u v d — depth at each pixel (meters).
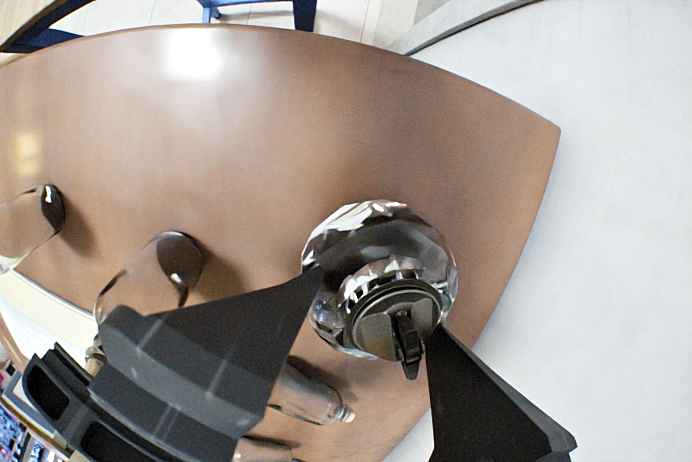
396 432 0.289
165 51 0.100
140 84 0.103
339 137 0.135
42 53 0.068
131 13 0.624
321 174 0.141
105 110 0.102
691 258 0.055
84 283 0.136
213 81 0.112
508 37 0.223
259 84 0.118
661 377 0.054
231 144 0.127
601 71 0.119
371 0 0.807
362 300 0.097
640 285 0.092
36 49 0.106
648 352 0.072
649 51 0.070
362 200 0.151
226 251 0.148
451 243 0.174
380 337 0.097
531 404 0.062
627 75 0.096
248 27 0.106
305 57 0.117
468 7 0.273
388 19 0.848
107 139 0.109
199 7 0.701
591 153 0.140
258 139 0.128
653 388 0.057
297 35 0.112
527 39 0.195
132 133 0.112
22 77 0.066
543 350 0.160
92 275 0.136
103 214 0.123
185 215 0.136
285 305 0.058
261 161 0.133
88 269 0.133
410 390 0.241
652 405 0.051
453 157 0.150
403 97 0.132
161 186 0.127
